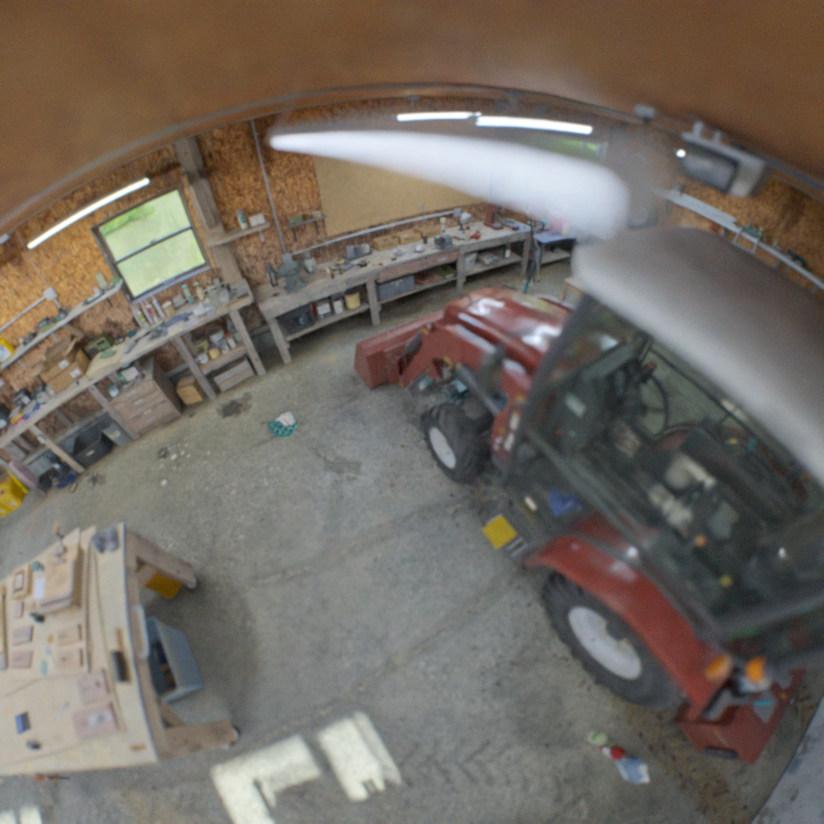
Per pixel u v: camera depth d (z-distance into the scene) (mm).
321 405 3294
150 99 326
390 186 3414
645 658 1095
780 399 487
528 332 1112
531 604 2074
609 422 1704
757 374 528
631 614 1046
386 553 2360
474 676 1801
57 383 2248
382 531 2469
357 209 3425
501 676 1788
